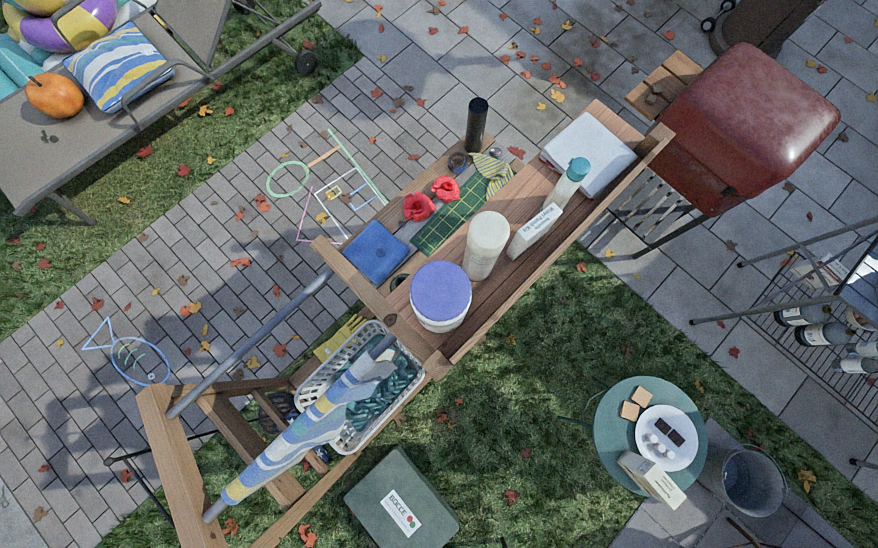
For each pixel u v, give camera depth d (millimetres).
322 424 967
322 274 1004
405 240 1225
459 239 784
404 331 832
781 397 1896
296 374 1789
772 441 1832
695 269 2049
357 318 1855
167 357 1908
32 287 1988
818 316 1487
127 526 1712
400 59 2348
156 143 2195
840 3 2492
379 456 1814
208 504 806
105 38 1844
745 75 1209
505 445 1832
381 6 2438
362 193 2133
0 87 2100
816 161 2214
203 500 804
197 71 1827
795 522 1759
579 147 810
